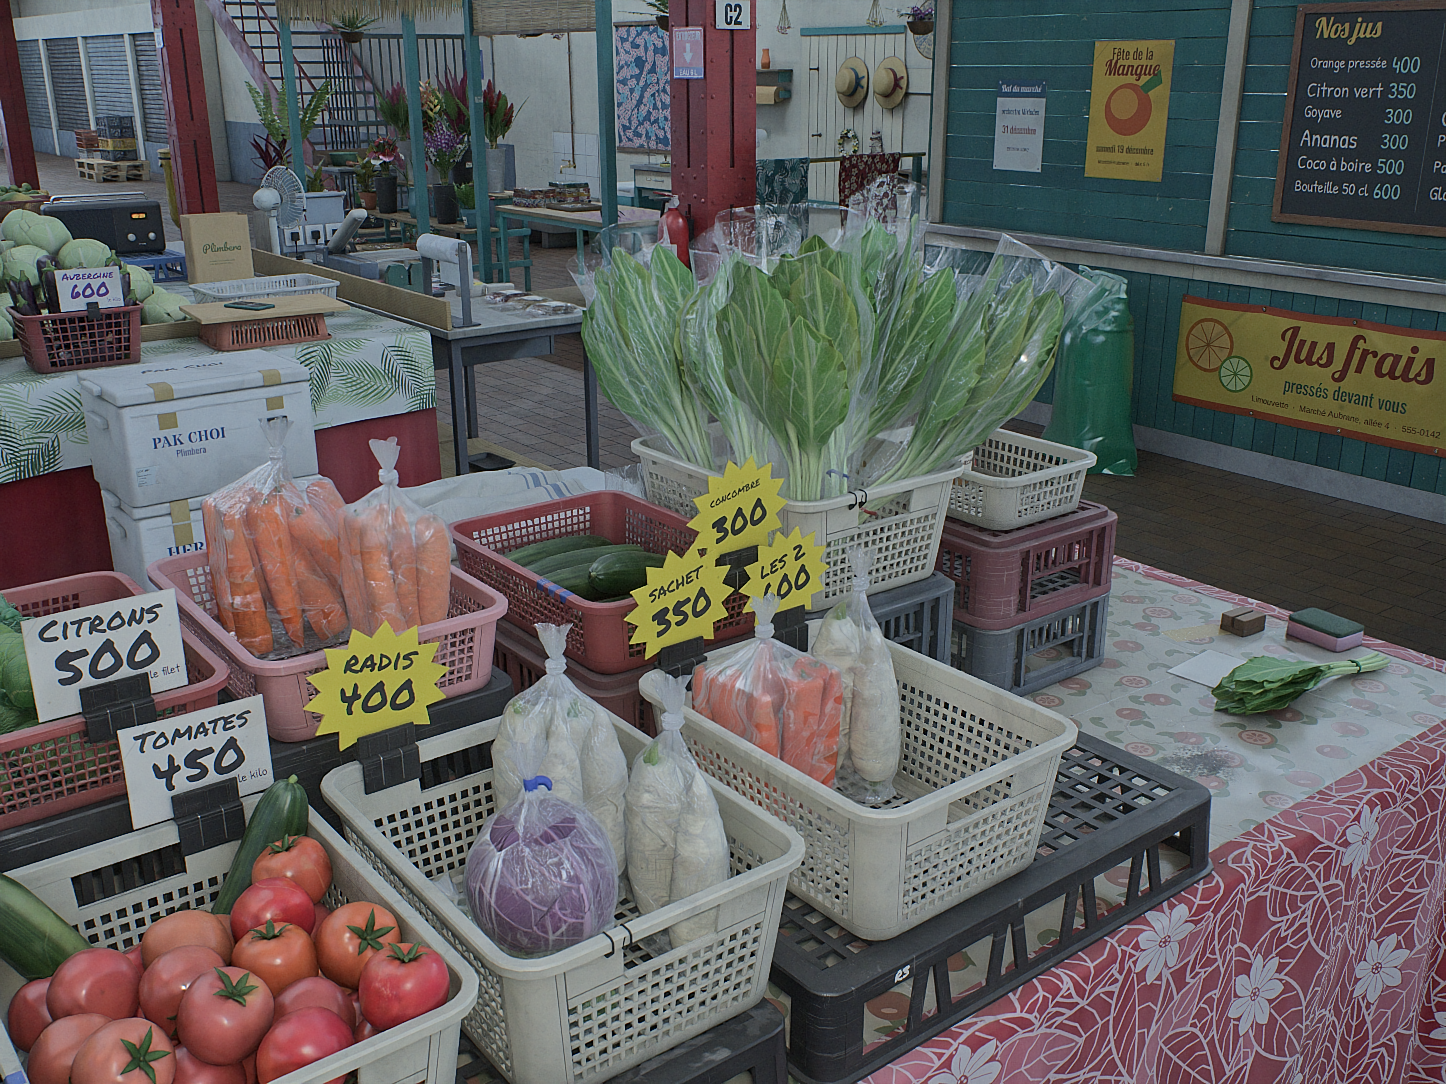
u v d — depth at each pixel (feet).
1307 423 18.952
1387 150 17.392
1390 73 17.168
